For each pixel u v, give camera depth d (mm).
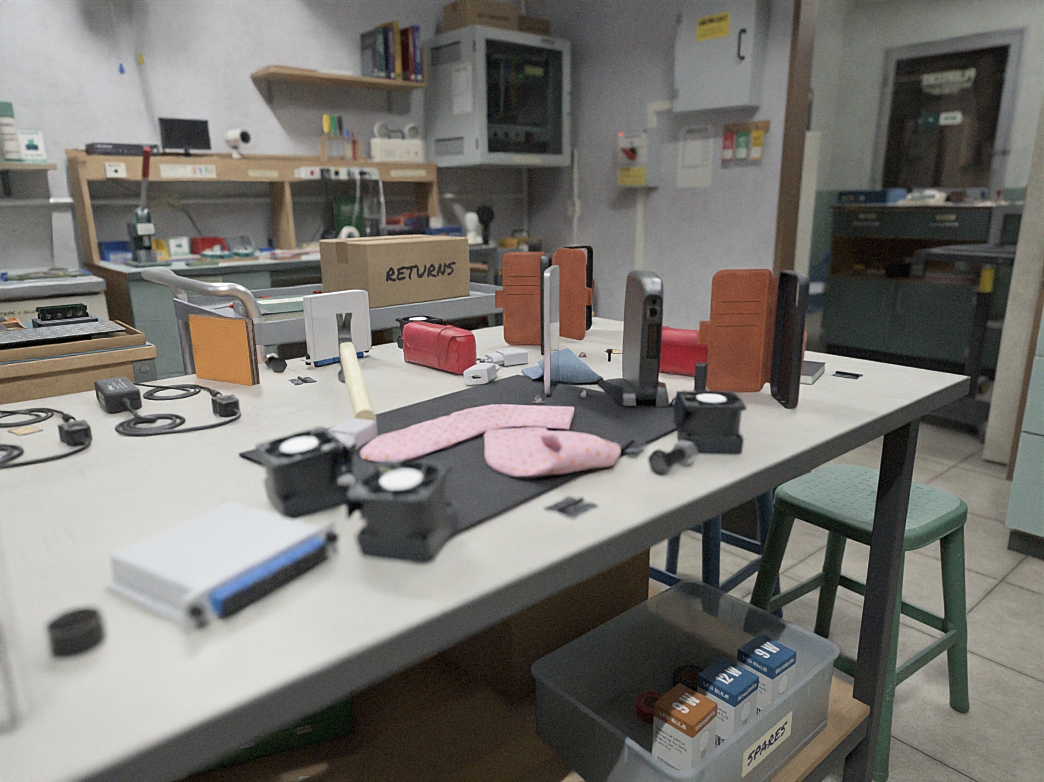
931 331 4066
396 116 3604
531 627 1169
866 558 2064
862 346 4372
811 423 843
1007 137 5373
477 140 3413
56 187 2755
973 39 5430
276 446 629
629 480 683
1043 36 5117
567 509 617
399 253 1492
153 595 486
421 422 849
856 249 4631
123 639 448
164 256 2863
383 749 878
